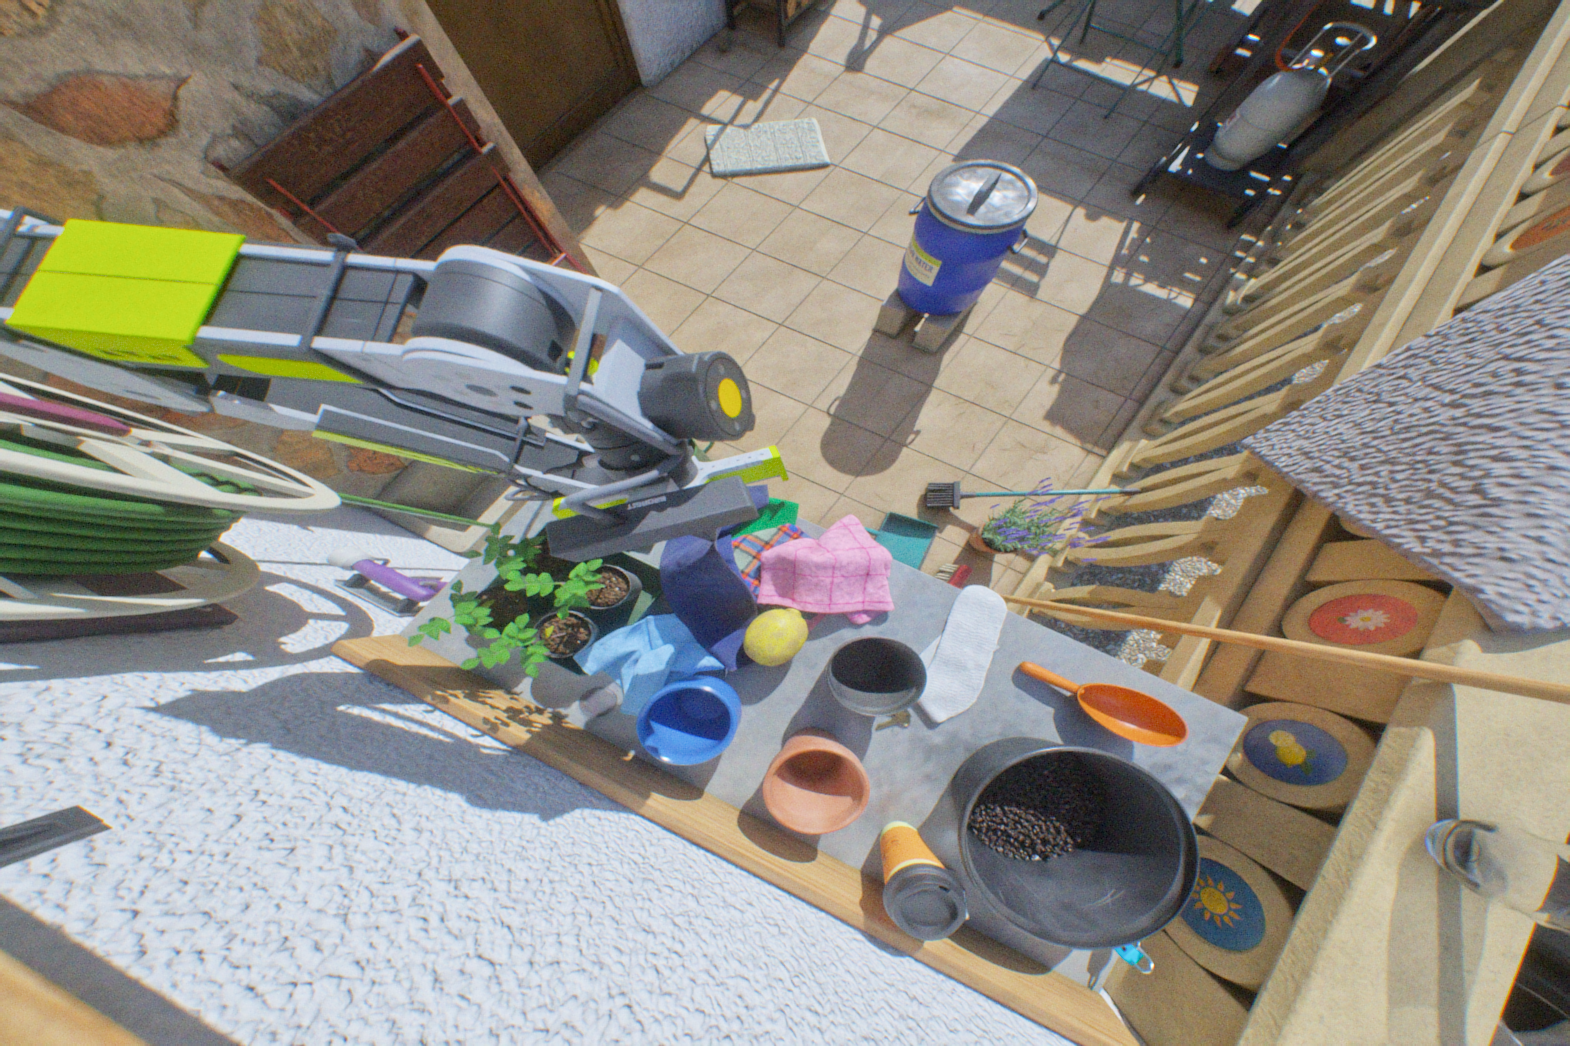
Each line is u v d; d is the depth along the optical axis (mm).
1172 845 425
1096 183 1728
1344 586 588
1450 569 453
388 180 706
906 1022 349
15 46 439
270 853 264
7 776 243
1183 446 1184
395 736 401
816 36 1878
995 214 1080
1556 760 398
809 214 1684
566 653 479
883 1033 330
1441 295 768
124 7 470
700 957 323
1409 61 1165
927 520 1433
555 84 1577
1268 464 760
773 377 1537
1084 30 1813
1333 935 371
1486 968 364
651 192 1701
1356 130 1563
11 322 162
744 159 1712
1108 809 491
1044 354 1564
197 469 386
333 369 175
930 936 381
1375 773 415
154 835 247
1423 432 566
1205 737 523
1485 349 572
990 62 1854
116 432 350
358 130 647
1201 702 531
